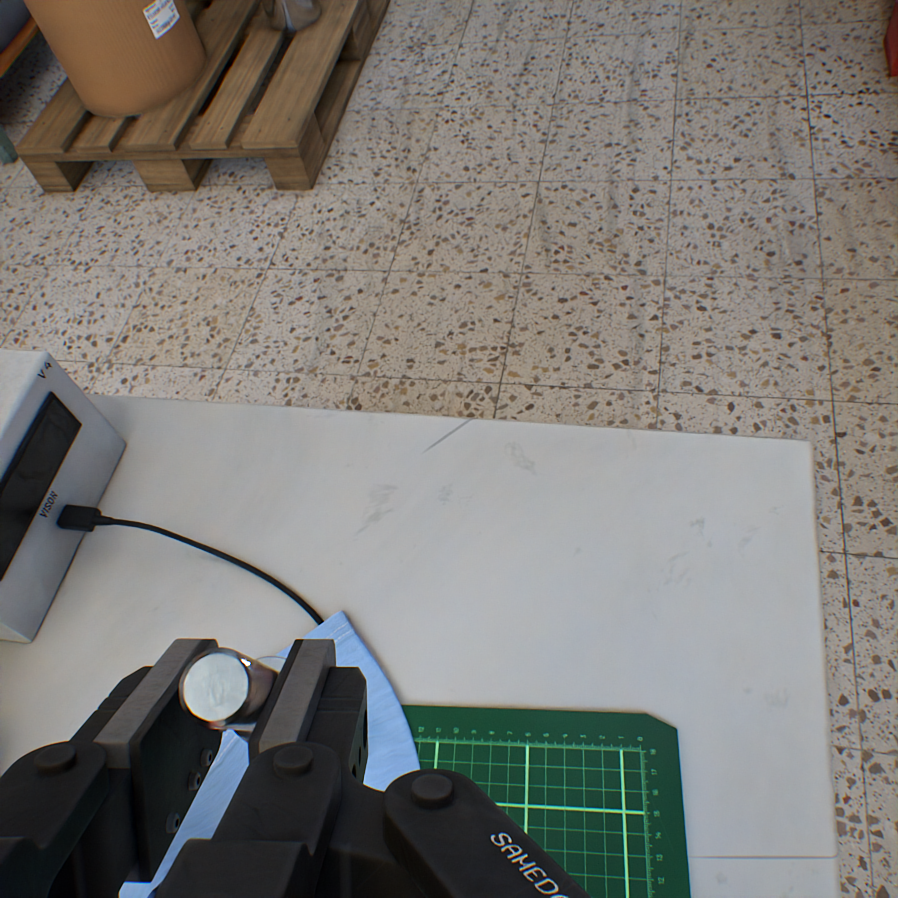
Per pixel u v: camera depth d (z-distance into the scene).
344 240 1.893
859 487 1.327
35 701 0.506
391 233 1.878
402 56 2.295
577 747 0.433
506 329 1.651
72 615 0.536
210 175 2.131
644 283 1.657
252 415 0.606
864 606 1.218
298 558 0.530
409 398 1.594
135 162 2.058
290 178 2.001
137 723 0.116
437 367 1.626
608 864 0.400
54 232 2.108
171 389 1.719
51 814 0.094
